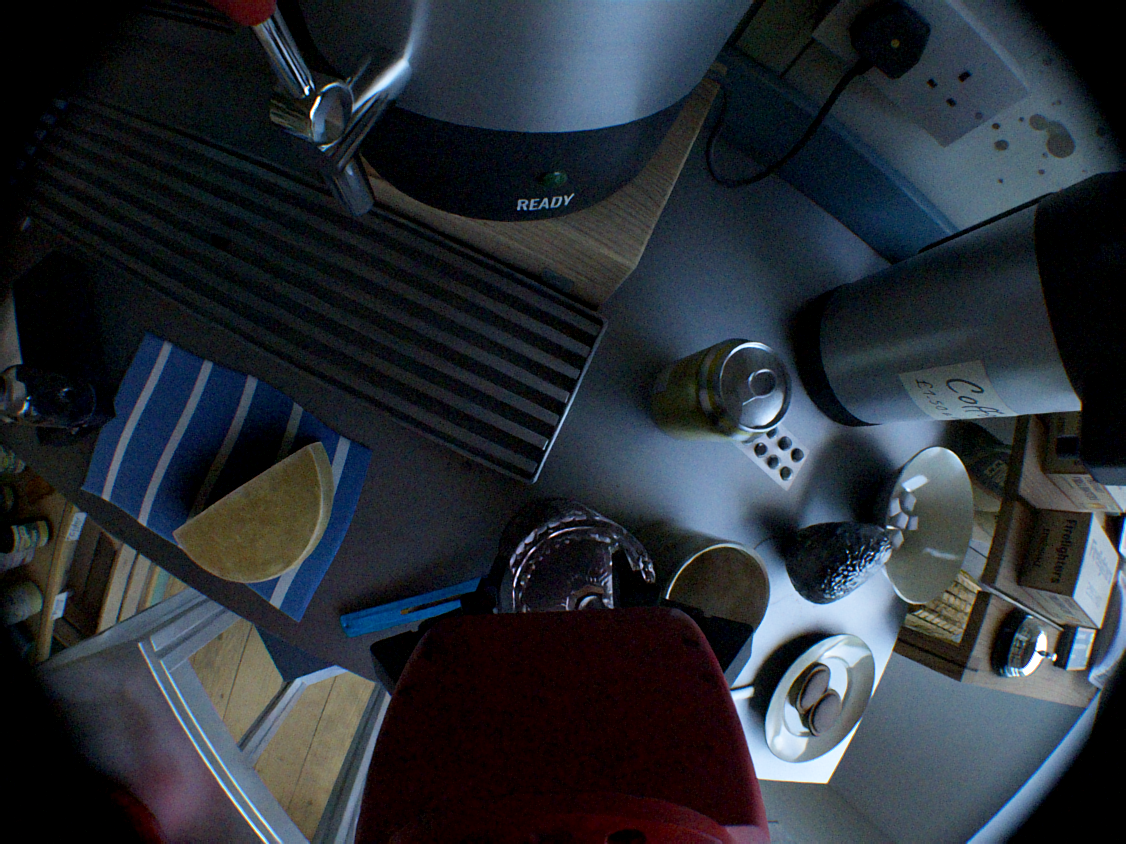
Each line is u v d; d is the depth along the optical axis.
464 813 0.054
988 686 0.340
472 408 0.308
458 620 0.146
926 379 0.263
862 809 0.665
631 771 0.073
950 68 0.203
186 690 0.298
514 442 0.329
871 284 0.313
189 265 0.268
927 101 0.237
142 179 0.273
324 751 1.028
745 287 0.386
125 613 0.773
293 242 0.287
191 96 0.289
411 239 0.306
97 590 0.806
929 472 0.388
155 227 0.262
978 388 0.229
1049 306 0.163
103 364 0.263
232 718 0.975
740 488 0.370
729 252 0.386
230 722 0.971
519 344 0.318
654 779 0.070
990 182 0.286
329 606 0.294
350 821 0.415
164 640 0.301
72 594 0.780
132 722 0.257
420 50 0.117
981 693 0.839
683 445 0.361
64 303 0.226
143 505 0.264
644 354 0.360
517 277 0.321
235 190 0.278
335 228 0.295
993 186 0.287
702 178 0.387
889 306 0.283
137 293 0.274
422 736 0.085
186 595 0.668
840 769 0.804
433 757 0.078
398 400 0.297
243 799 0.283
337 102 0.104
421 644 0.129
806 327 0.380
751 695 0.356
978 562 1.627
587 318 0.341
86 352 0.242
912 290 0.263
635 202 0.260
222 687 0.980
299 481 0.269
